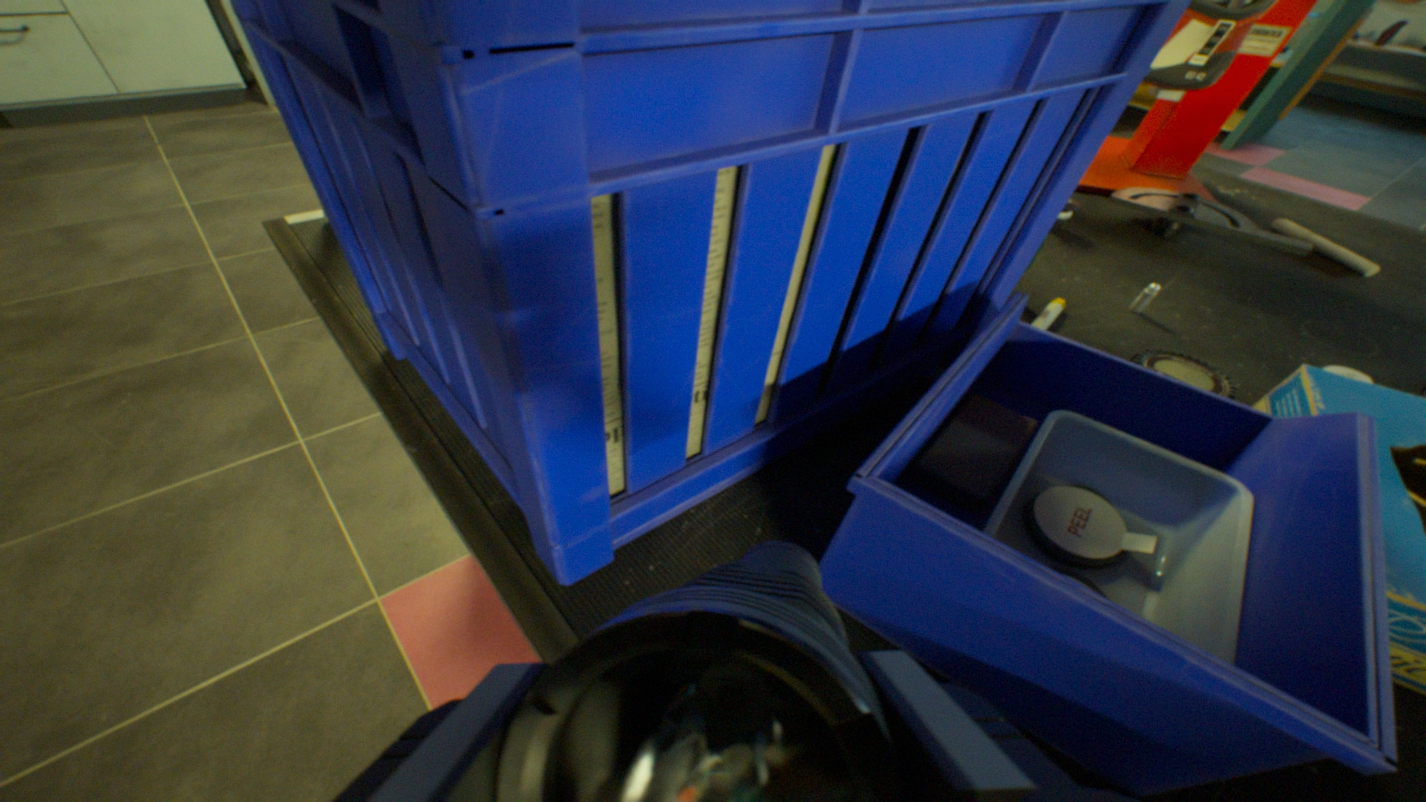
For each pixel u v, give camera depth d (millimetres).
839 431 453
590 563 333
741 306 268
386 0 132
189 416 1368
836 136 216
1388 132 3994
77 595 1036
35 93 2469
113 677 940
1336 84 4628
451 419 437
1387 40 4112
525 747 63
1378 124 4140
